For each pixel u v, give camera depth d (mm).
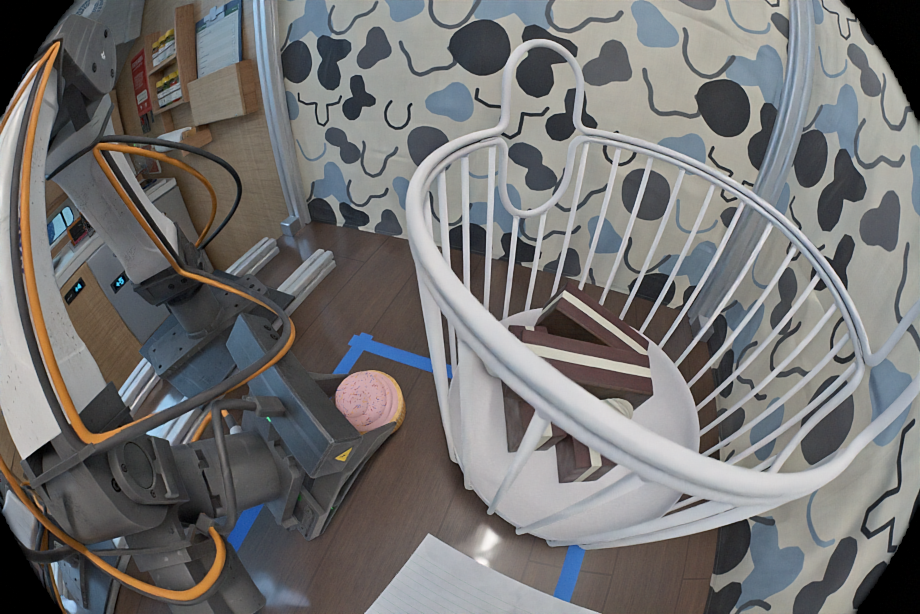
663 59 244
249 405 144
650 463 60
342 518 260
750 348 298
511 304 464
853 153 103
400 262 525
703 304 411
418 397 358
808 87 141
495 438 320
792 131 198
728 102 240
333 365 383
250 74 517
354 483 286
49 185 441
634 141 243
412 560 237
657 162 337
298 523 208
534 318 390
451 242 545
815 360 175
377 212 551
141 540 85
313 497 208
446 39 315
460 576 228
